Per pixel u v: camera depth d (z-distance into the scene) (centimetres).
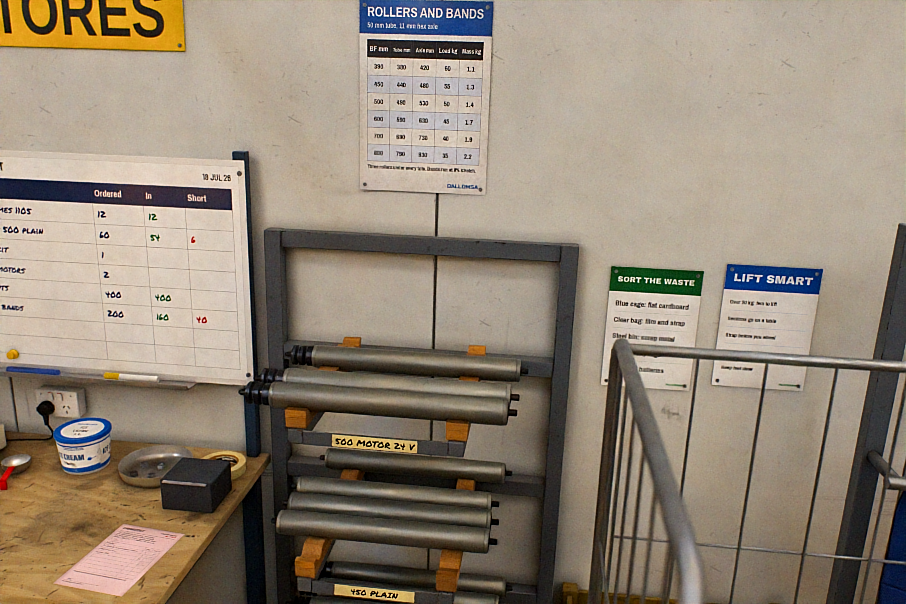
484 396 140.9
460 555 148.8
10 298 187.9
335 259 181.1
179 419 197.7
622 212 170.1
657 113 163.6
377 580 188.3
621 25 159.8
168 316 184.1
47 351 190.7
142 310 184.5
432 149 171.0
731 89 160.6
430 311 181.7
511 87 165.8
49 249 183.1
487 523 156.2
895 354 147.4
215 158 177.9
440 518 157.2
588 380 181.6
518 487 185.3
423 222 176.1
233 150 176.9
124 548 153.1
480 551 149.8
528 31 162.3
